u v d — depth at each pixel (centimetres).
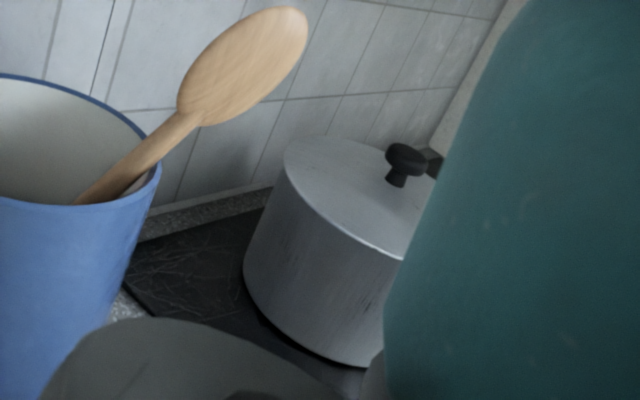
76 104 32.5
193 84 27.1
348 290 42.7
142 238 49.9
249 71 27.5
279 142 62.3
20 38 34.6
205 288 47.0
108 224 26.1
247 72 27.5
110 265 28.1
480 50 89.5
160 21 41.5
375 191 45.1
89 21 37.3
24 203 23.6
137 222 28.3
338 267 42.3
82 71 39.1
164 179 51.8
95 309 29.3
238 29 26.3
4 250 24.3
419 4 67.3
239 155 58.2
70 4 35.7
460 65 86.9
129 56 41.3
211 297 46.4
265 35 26.8
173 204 54.8
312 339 45.0
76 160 33.9
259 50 27.1
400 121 82.5
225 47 26.5
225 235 53.7
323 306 43.8
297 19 27.2
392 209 43.9
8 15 33.3
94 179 34.0
